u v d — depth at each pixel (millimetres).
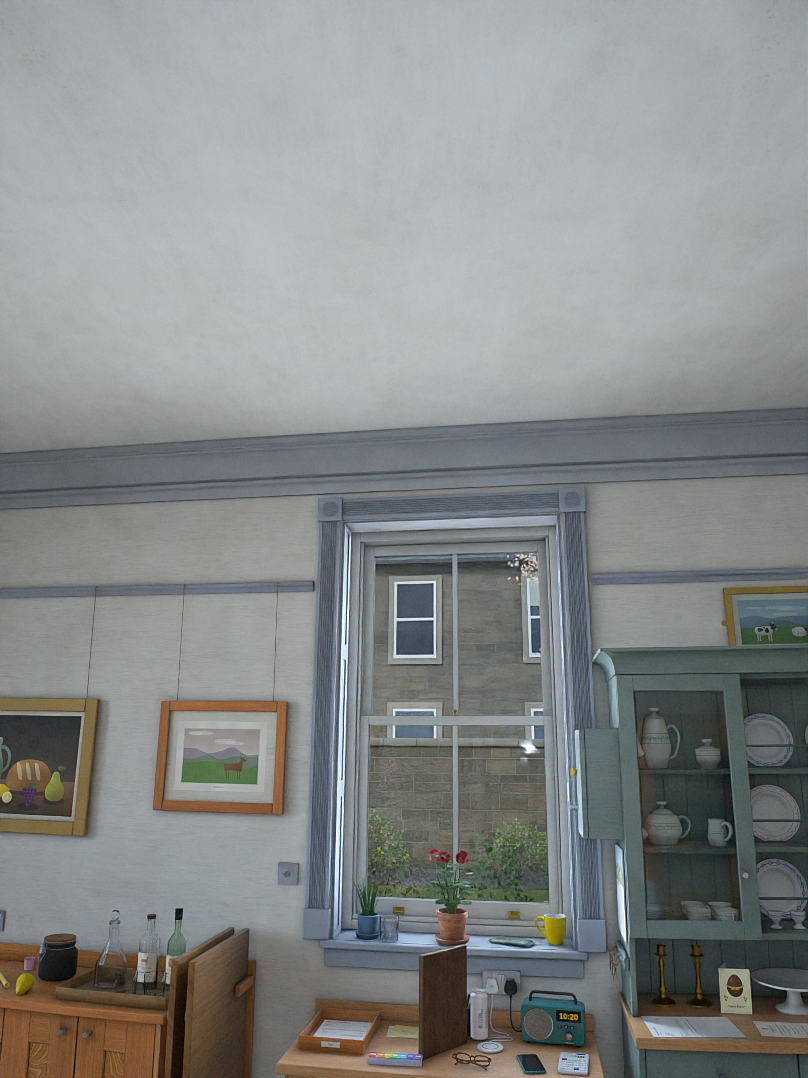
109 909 3240
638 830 2702
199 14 1443
